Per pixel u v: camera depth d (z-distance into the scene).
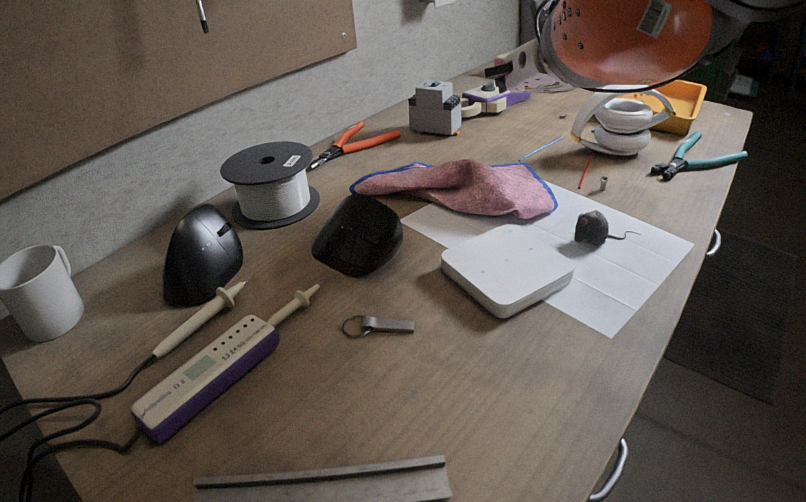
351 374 0.443
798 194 2.169
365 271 0.543
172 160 0.665
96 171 0.584
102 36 0.512
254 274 0.572
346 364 0.453
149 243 0.645
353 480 0.356
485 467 0.357
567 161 0.738
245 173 0.628
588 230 0.554
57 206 0.558
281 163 0.642
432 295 0.520
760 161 2.470
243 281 0.563
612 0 0.346
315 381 0.439
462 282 0.515
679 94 0.934
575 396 0.401
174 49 0.589
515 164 0.730
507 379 0.423
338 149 0.803
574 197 0.653
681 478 1.135
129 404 0.426
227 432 0.399
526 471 0.351
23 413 0.595
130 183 0.627
